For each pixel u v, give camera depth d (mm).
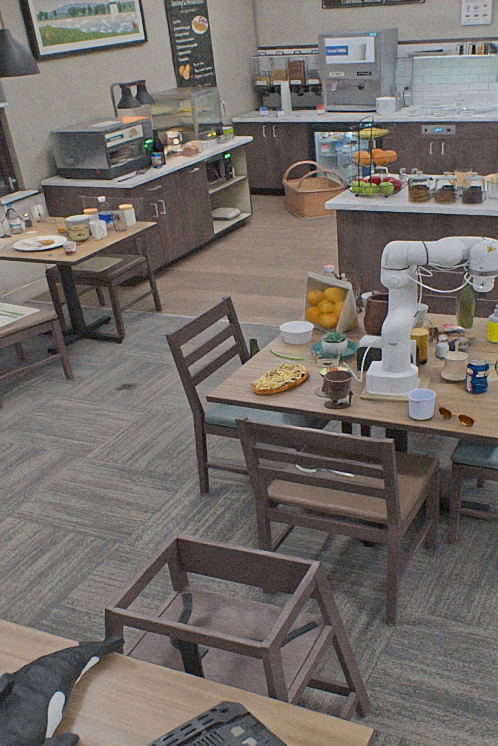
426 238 4357
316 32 7413
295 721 1466
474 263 2260
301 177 7544
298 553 2931
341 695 2229
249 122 7442
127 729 1476
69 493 3387
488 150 6744
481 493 3187
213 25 6979
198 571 2060
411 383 2537
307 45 7507
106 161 5261
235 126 7519
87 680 1588
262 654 1673
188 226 6004
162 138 6344
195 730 1284
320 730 1445
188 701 1524
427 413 2396
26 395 4253
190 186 5925
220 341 3166
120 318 4832
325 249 6180
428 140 6893
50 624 2686
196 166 5945
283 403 2571
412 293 2505
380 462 2676
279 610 2045
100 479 3468
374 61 6928
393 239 4435
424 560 2849
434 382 2631
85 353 4699
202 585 2810
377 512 2430
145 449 3669
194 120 6149
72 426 3912
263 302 5249
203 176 6055
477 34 6898
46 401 4174
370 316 2929
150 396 4144
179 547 2033
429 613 2613
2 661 1649
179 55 6589
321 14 7308
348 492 2534
